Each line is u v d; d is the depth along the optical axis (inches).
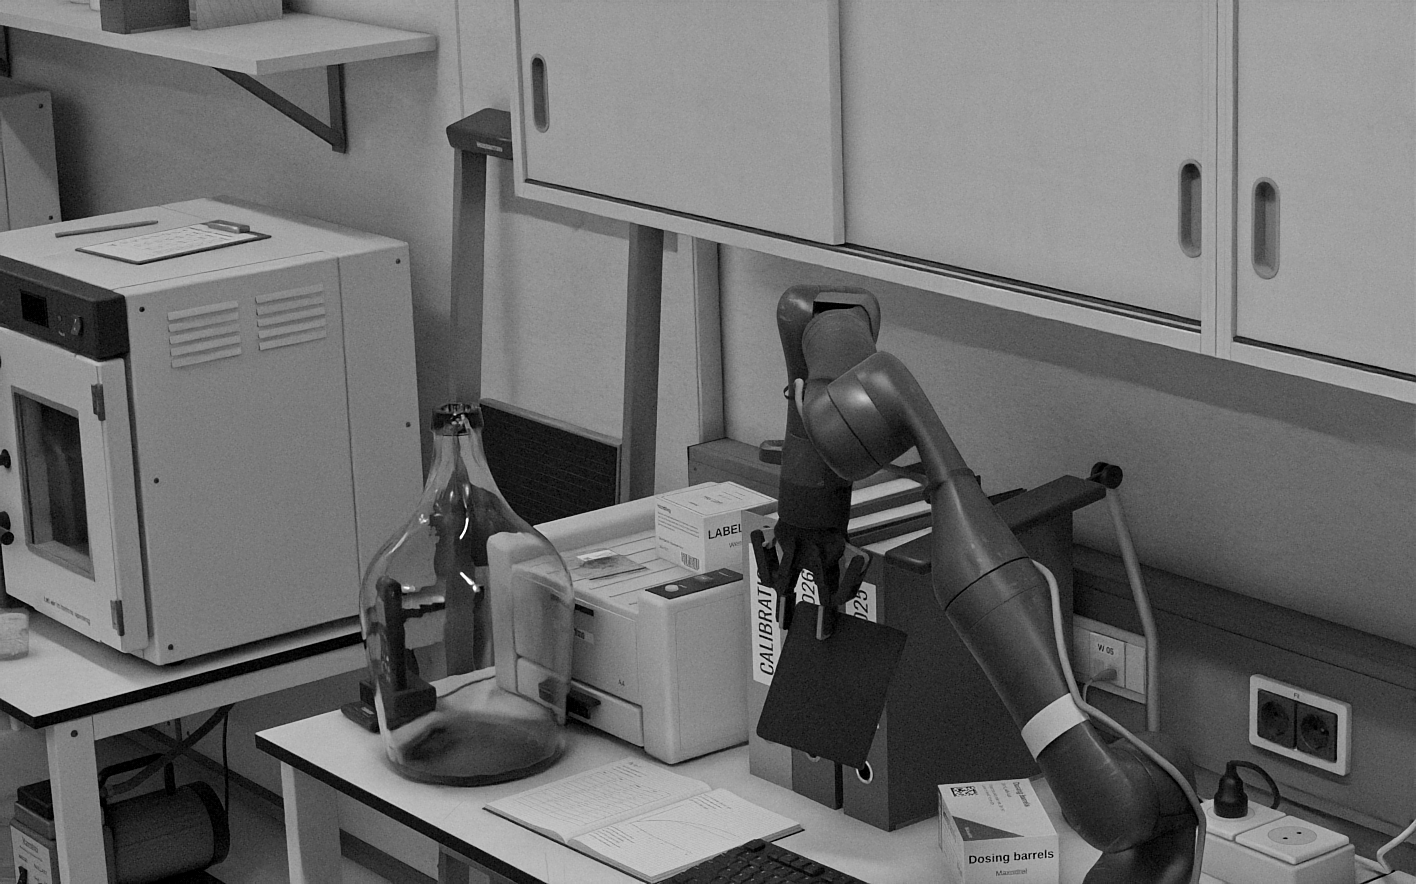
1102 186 125.22
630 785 143.79
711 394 167.47
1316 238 115.81
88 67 218.60
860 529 140.73
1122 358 143.80
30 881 193.35
